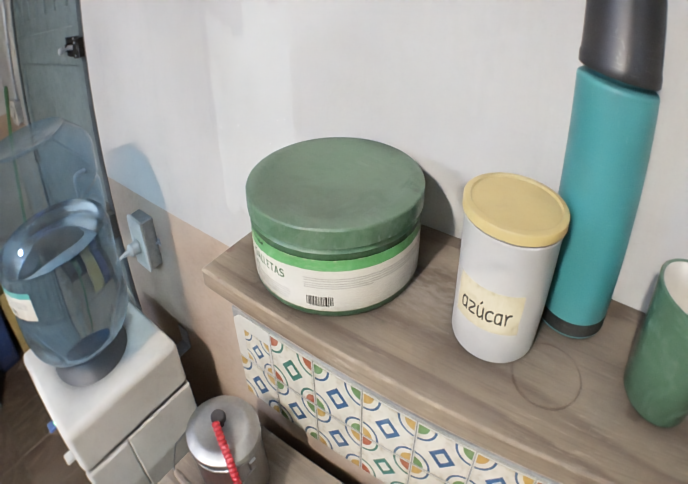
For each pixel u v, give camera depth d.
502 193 0.316
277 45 0.518
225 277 0.422
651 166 0.311
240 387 0.979
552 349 0.335
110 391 0.729
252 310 0.401
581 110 0.279
